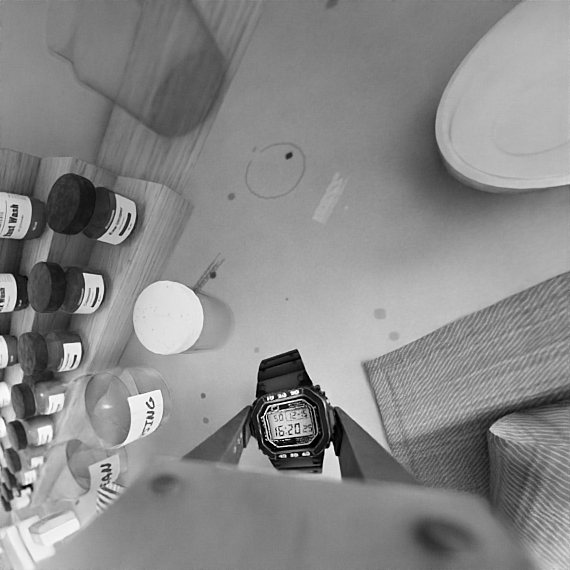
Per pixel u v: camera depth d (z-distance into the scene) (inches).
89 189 4.07
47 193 5.63
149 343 5.58
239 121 2.81
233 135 3.12
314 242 3.06
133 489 1.99
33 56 3.29
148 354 8.81
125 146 5.63
